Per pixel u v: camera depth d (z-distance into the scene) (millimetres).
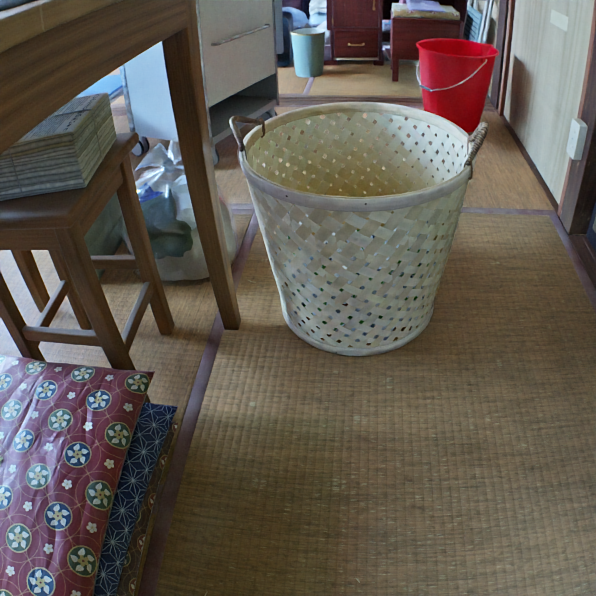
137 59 1435
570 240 1260
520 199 1436
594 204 1224
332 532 636
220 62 1436
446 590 555
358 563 594
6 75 268
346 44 2574
